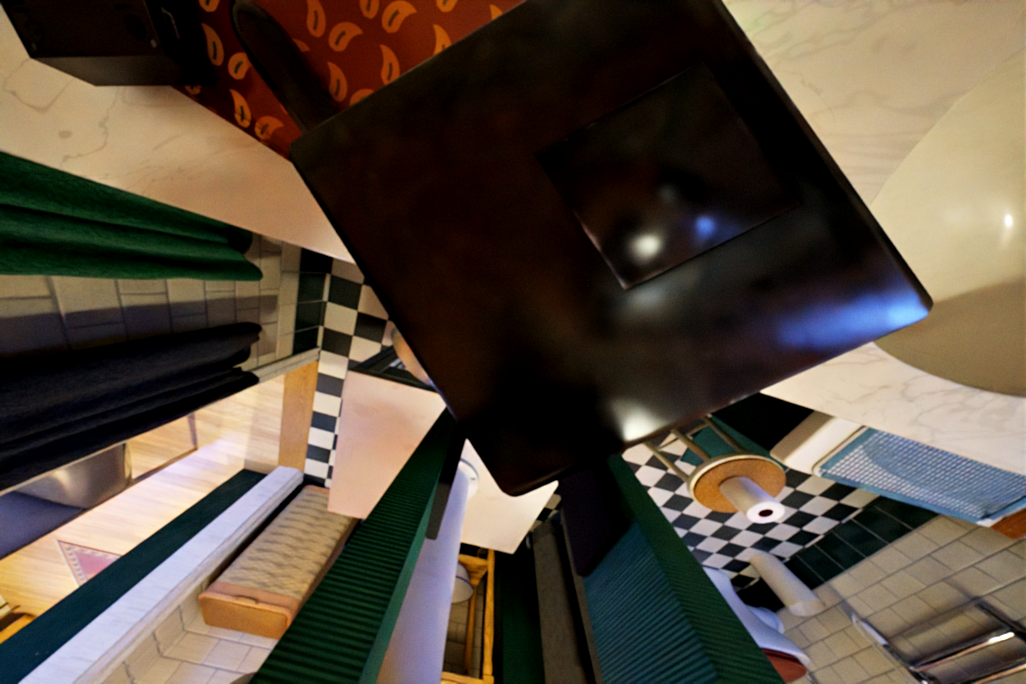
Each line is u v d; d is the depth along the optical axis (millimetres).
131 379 466
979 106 237
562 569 1156
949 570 1118
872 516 1355
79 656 757
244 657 1059
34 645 812
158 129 193
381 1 159
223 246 521
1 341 399
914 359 328
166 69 164
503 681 1018
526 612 1264
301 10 163
